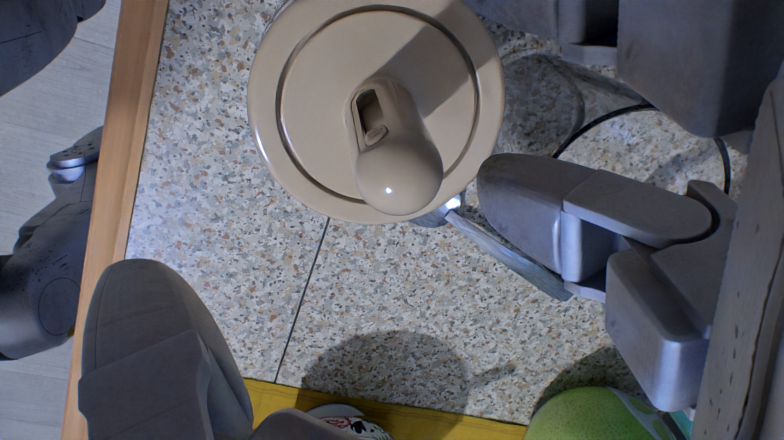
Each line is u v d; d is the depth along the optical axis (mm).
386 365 344
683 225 112
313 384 344
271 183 282
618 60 89
